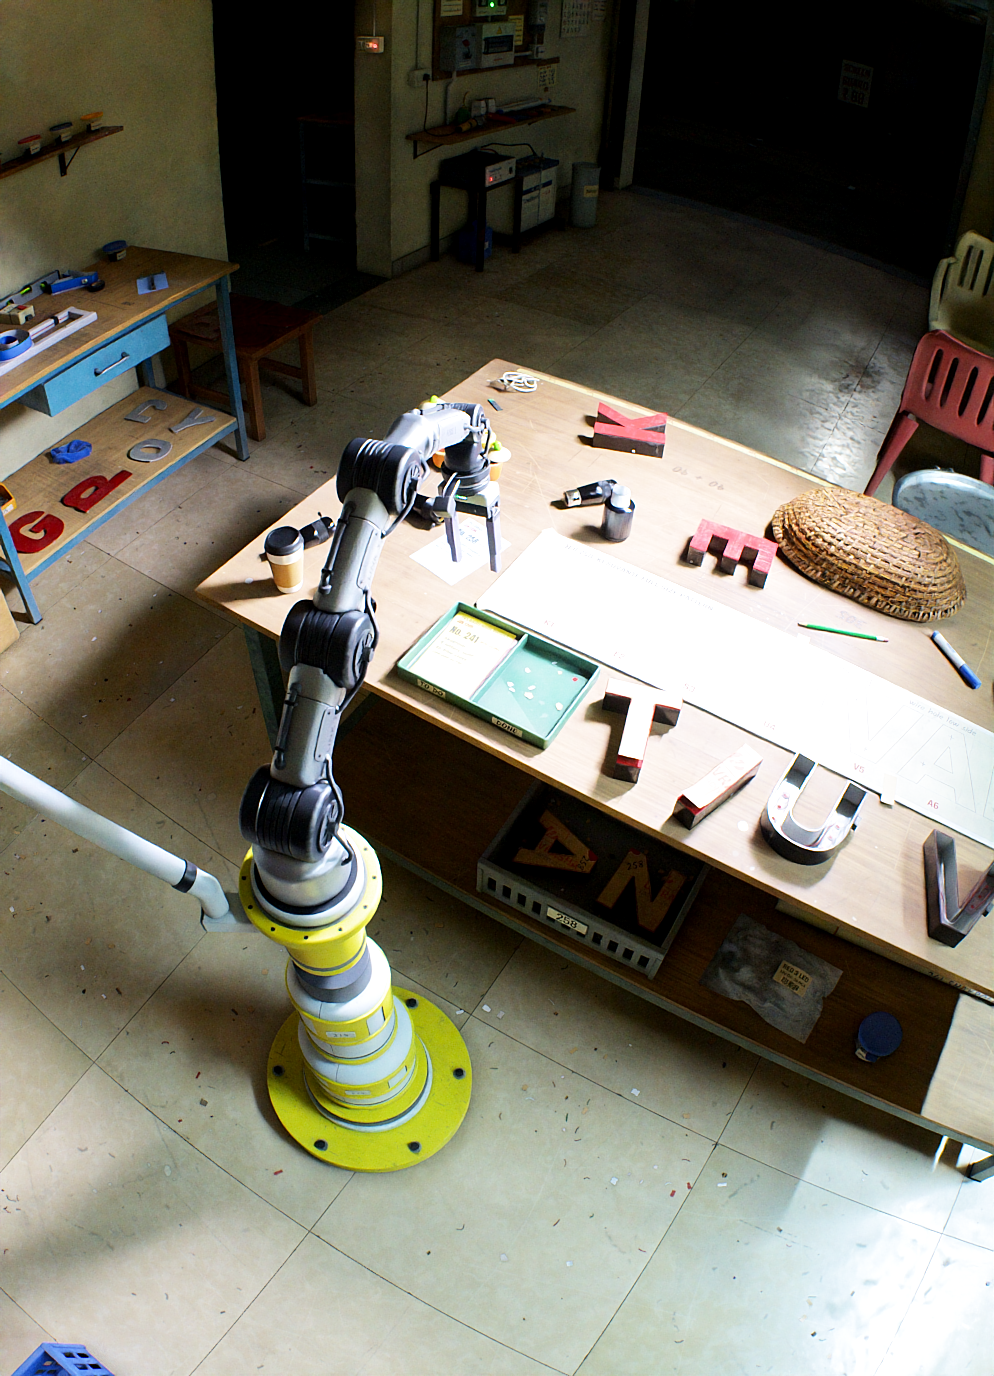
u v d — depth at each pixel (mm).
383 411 3360
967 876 1142
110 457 2798
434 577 1517
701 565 1565
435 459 1721
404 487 913
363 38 3314
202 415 2977
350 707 2354
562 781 1243
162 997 1763
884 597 1496
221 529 2840
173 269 2551
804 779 1254
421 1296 1361
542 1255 1432
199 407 3016
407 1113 1565
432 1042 1702
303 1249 1411
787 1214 1478
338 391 3463
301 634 882
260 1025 1744
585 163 4815
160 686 2371
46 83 2047
